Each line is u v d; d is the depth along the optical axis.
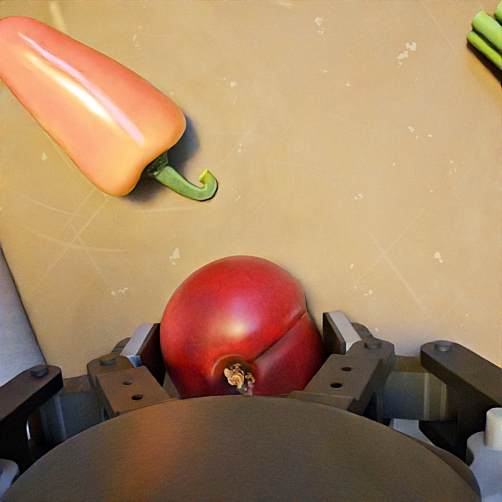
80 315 0.227
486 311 0.198
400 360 0.140
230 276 0.163
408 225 0.204
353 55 0.209
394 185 0.205
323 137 0.210
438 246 0.202
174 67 0.222
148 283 0.222
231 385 0.160
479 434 0.102
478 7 0.200
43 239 0.231
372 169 0.207
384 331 0.205
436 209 0.202
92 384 0.130
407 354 0.203
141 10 0.225
